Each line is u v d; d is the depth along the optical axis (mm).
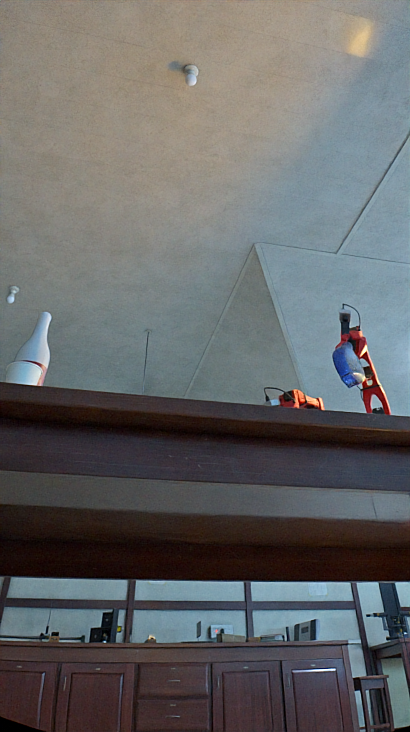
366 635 4724
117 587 4571
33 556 1448
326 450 1044
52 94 3075
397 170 3572
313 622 4453
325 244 4067
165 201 3694
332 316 4489
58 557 1461
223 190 3641
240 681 3767
